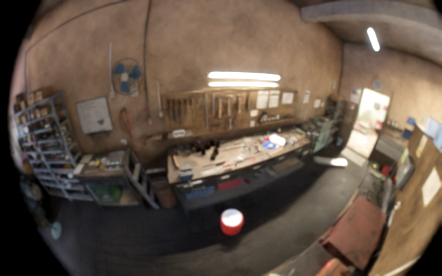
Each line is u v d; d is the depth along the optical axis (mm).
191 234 1249
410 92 1206
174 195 1639
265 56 1937
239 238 1273
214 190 1853
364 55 2371
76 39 544
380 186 902
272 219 1558
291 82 2389
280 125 2679
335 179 2204
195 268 785
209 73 1637
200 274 717
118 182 1069
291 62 2215
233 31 1574
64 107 680
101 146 1225
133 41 1061
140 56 1182
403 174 564
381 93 2132
